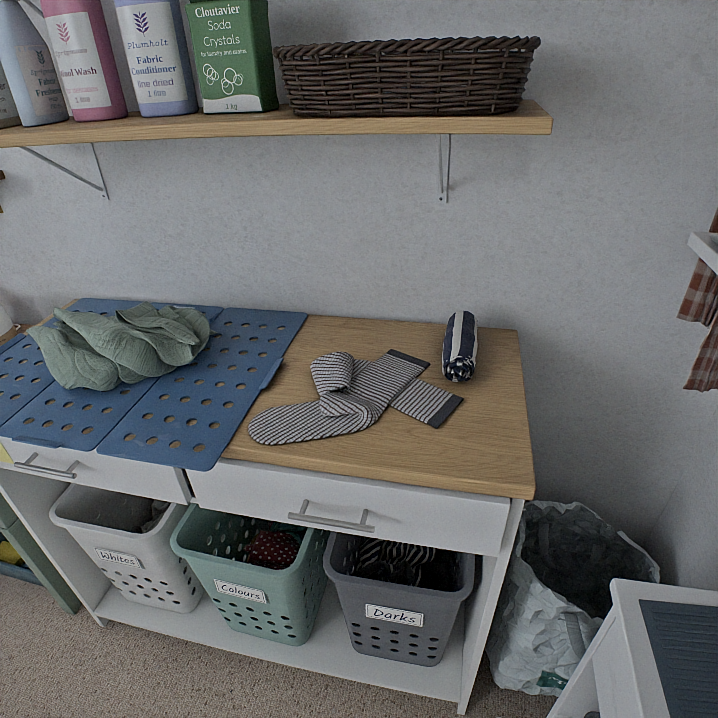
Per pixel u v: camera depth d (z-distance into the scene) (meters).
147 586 1.162
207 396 0.775
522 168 0.778
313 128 0.594
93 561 1.231
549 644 0.919
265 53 0.654
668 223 0.772
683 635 0.517
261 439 0.684
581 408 1.020
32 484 1.022
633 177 0.746
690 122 0.684
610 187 0.763
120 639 1.261
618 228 0.796
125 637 1.265
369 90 0.554
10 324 1.081
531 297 0.903
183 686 1.158
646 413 0.991
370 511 0.678
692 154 0.707
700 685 0.471
